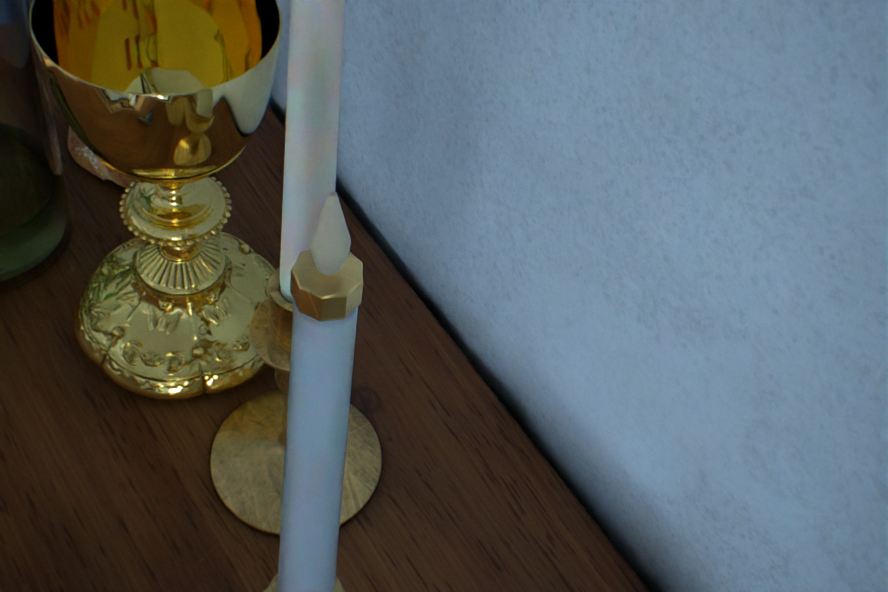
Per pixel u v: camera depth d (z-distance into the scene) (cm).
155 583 53.3
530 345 59.4
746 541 49.6
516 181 54.3
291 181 40.9
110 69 52.2
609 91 45.6
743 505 48.7
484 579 55.8
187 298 58.2
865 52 34.3
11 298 62.5
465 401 62.5
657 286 47.9
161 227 54.2
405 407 61.6
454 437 60.9
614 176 47.5
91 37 50.8
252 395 60.7
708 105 41.0
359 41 62.7
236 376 59.8
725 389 46.6
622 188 47.3
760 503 47.6
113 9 51.0
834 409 41.5
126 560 53.8
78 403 58.9
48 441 57.2
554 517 58.6
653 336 49.6
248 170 71.4
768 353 43.5
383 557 55.8
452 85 55.9
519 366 61.4
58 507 55.0
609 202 48.5
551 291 55.5
